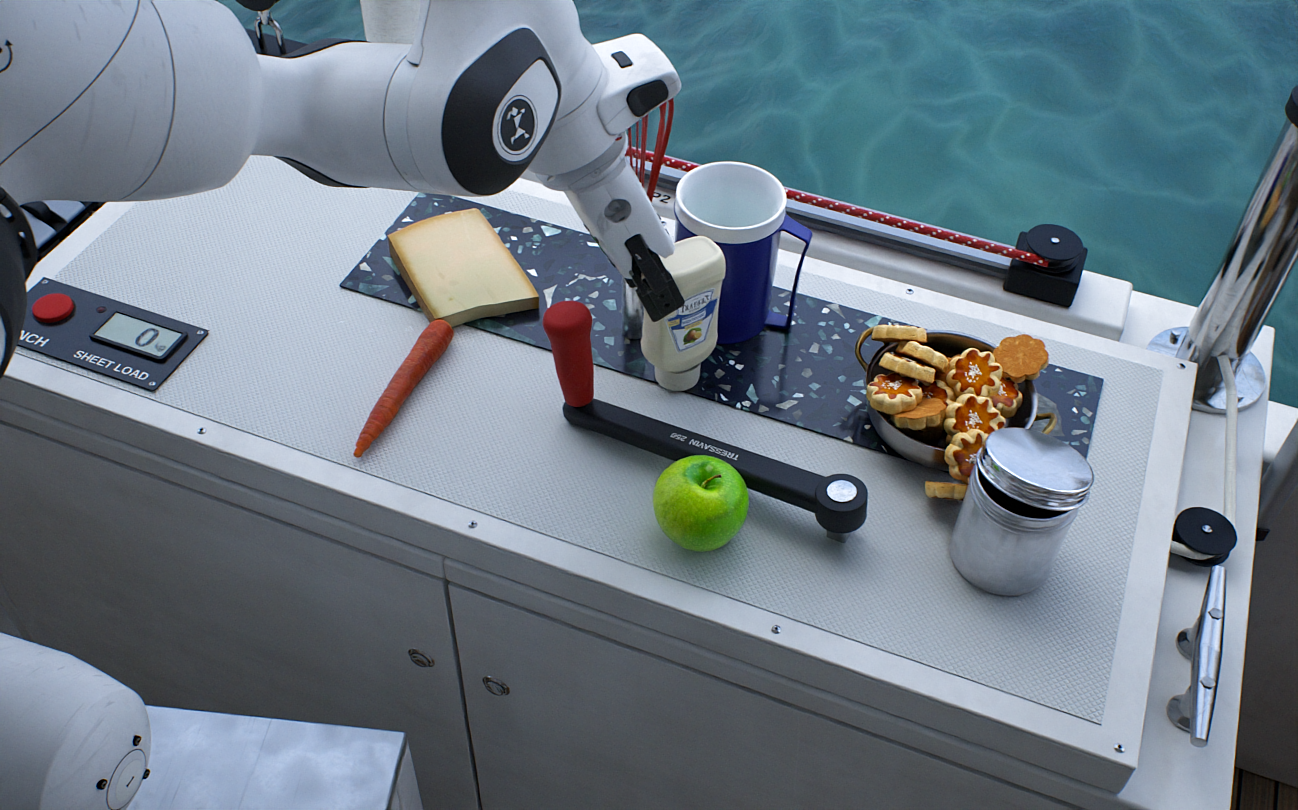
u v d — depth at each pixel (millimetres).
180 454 1139
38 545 1390
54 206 1316
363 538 1111
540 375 1178
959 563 1034
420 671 1251
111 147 569
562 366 1079
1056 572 1044
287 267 1269
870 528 1069
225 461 1117
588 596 1046
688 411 1153
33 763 676
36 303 1209
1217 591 1032
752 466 1058
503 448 1116
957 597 1024
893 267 1324
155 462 1158
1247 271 1145
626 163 936
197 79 593
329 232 1308
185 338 1191
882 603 1018
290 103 806
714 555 1045
